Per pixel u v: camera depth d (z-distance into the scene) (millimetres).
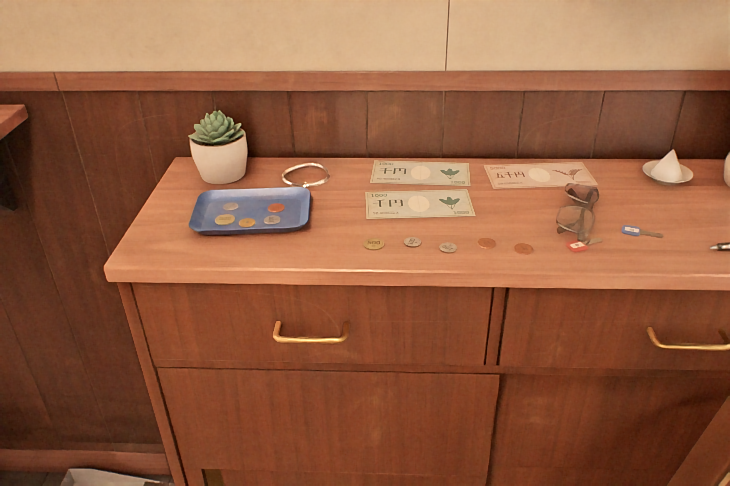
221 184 980
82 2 941
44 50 984
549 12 919
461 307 827
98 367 1356
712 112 989
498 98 993
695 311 813
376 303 830
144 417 1436
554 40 941
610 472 1034
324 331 860
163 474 1539
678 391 929
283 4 930
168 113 1031
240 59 977
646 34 930
